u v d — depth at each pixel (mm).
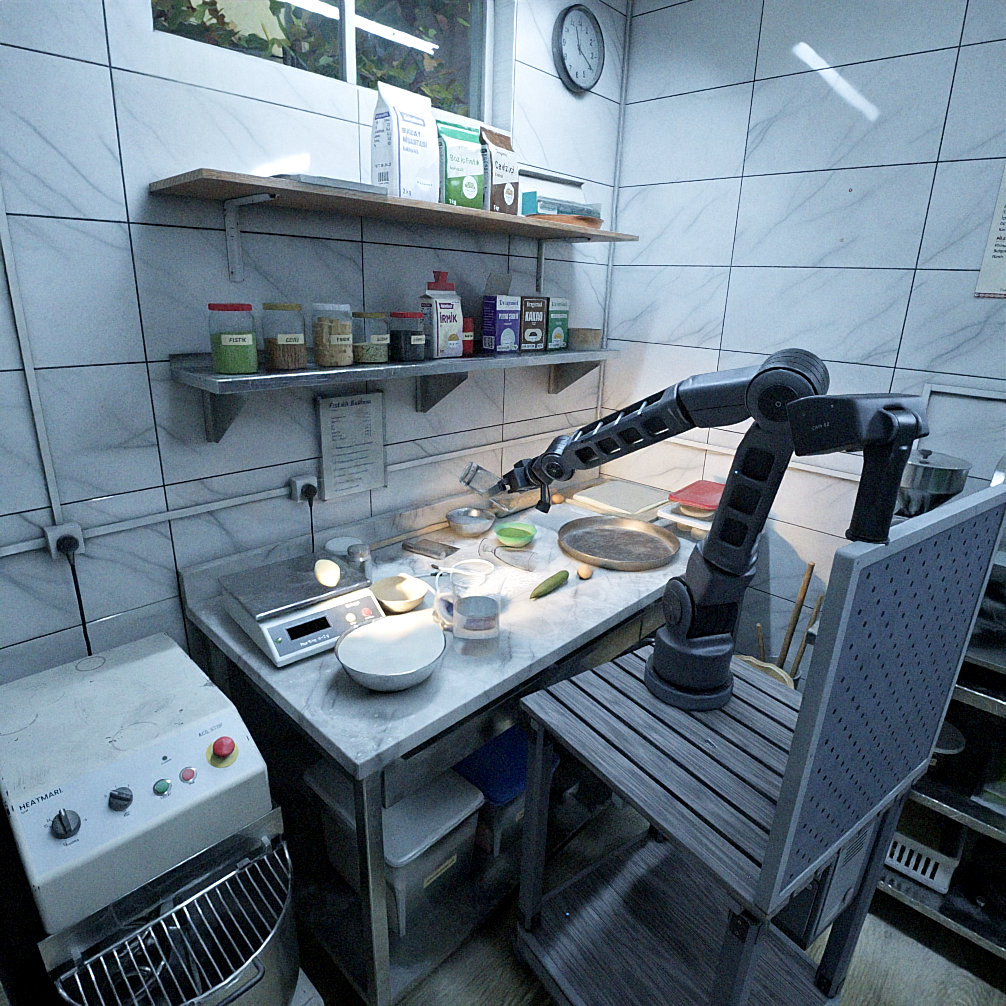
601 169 2391
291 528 1791
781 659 2201
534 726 1334
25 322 1226
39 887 937
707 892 1660
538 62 2030
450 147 1650
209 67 1349
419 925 1538
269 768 1937
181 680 1329
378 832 1195
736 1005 990
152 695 1275
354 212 1625
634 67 2324
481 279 2085
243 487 1655
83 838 1000
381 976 1316
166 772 1121
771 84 2013
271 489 1711
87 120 1215
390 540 1992
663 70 2250
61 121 1186
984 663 1404
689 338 2407
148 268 1364
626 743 1239
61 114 1183
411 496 2095
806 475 2207
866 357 1995
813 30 1895
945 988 1568
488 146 1738
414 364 1646
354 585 1497
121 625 1508
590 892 1652
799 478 2226
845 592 722
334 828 1587
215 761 1167
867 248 1927
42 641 1387
